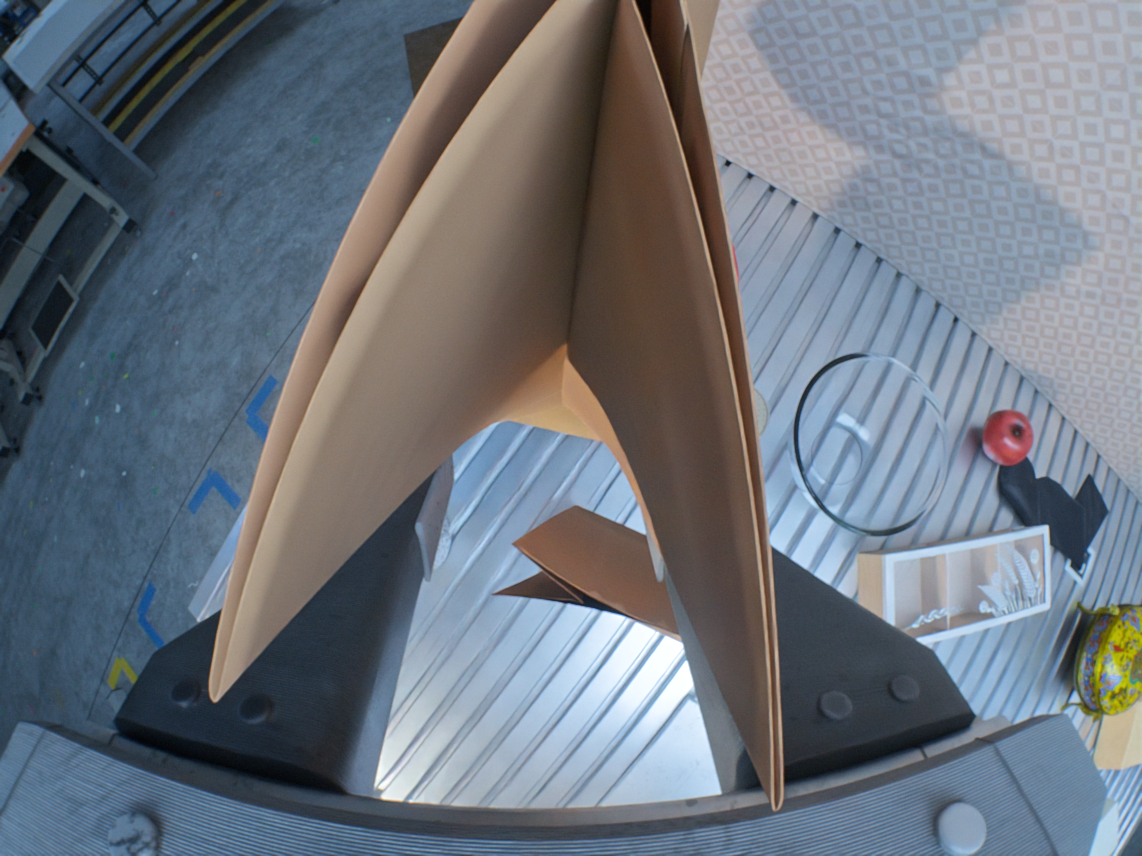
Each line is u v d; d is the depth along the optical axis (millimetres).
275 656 54
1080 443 485
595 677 460
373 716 56
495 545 491
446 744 448
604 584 237
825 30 339
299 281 1472
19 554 1301
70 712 1162
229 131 1663
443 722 453
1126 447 428
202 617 482
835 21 324
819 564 475
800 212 560
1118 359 363
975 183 365
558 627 472
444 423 52
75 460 1377
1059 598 445
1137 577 443
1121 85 181
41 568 1288
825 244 551
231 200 1571
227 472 1348
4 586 1270
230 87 1738
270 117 1659
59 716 1155
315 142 1604
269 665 52
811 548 479
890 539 480
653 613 222
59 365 1471
